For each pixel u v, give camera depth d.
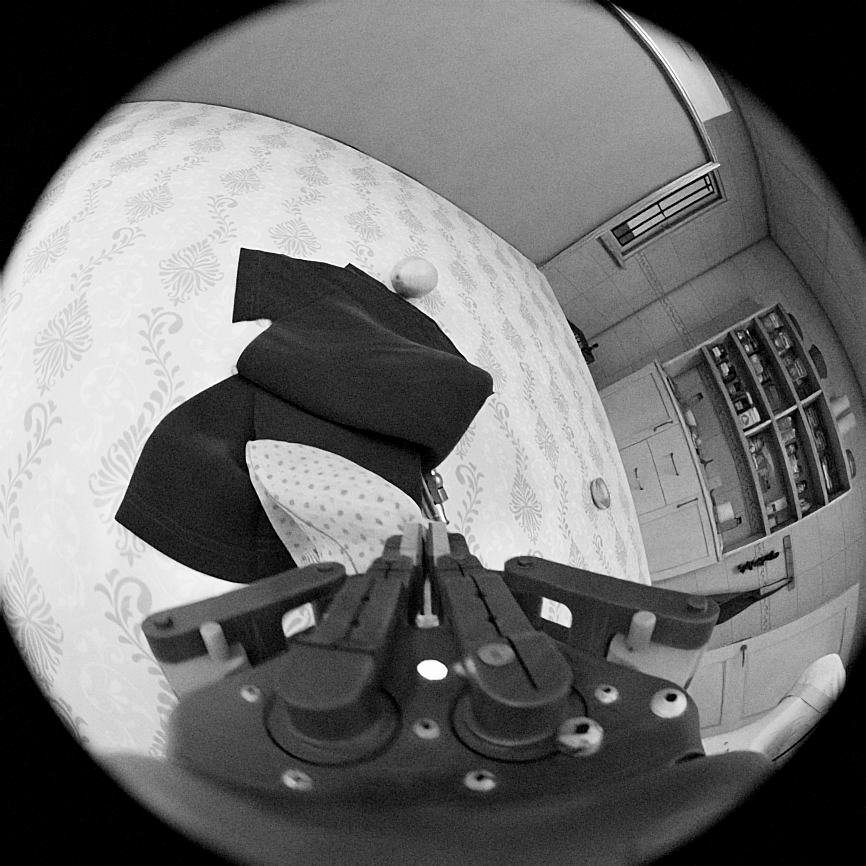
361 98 0.408
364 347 0.276
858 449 0.851
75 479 0.114
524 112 0.473
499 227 0.813
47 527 0.087
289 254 0.304
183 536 0.158
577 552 0.453
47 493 0.093
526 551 0.375
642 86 0.324
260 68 0.247
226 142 0.285
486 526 0.346
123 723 0.069
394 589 0.066
